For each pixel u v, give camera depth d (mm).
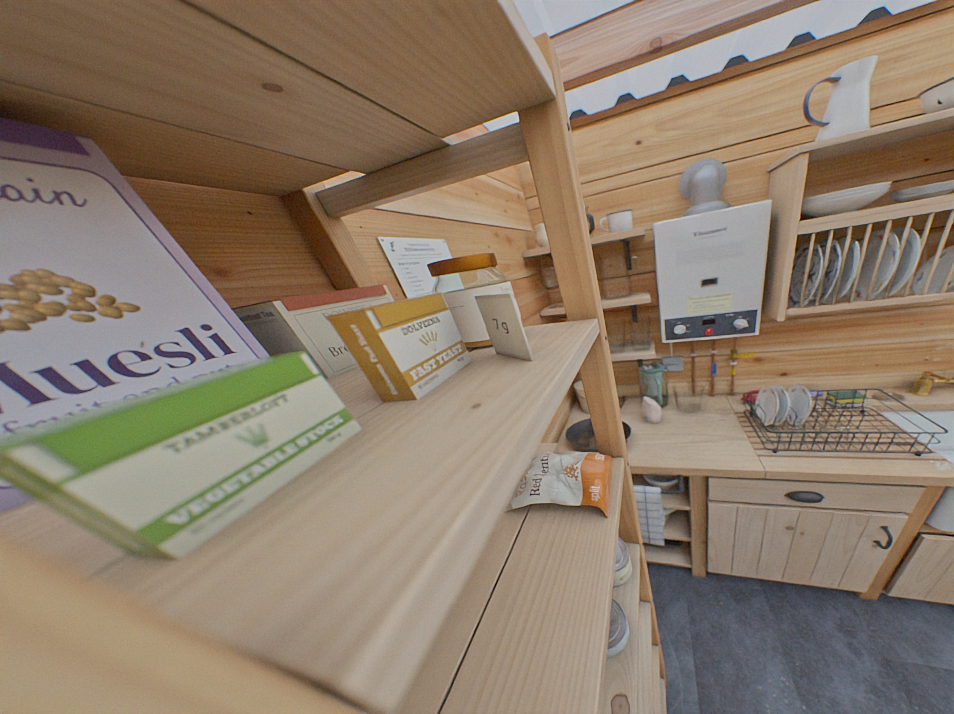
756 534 1163
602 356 407
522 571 342
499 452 131
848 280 959
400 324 203
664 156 1055
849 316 1192
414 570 83
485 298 253
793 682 1065
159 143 234
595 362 415
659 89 959
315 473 141
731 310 1132
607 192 1152
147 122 209
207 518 111
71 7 131
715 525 1189
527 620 294
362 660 65
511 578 337
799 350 1307
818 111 913
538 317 1260
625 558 553
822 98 897
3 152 168
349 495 121
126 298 203
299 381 149
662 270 1111
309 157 298
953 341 1157
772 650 1154
